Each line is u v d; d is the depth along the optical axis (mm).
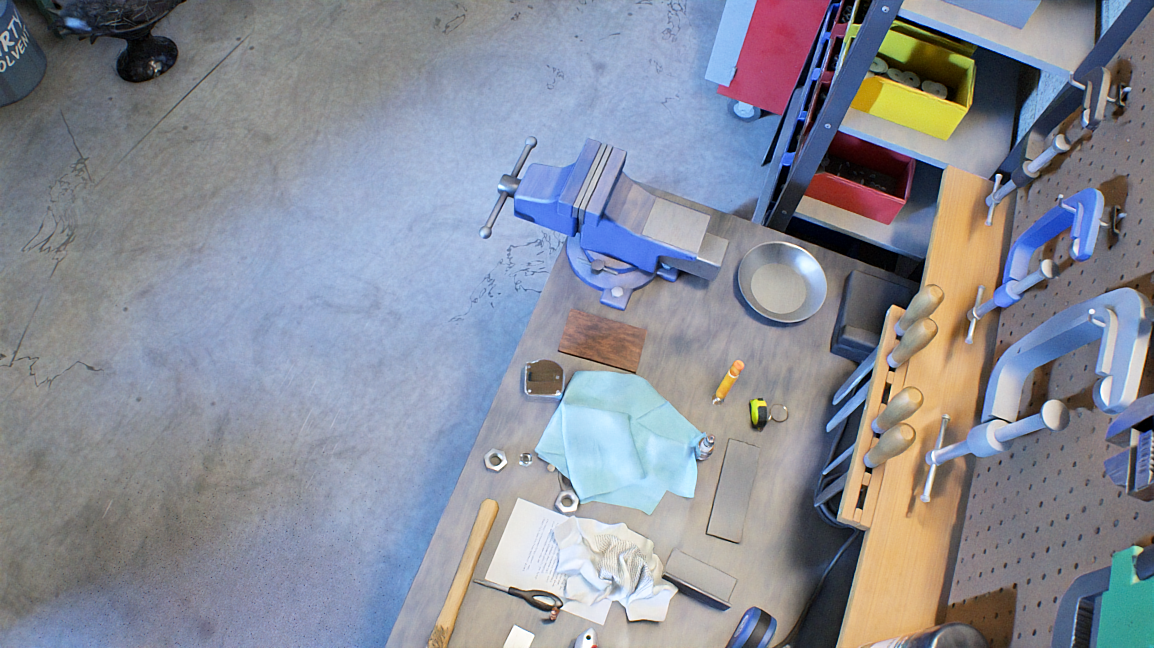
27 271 2343
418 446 2211
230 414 2211
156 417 2192
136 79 2639
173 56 2682
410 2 2858
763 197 2175
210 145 2562
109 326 2290
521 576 1217
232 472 2147
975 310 1000
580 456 1281
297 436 2199
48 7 2387
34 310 2294
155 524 2075
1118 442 619
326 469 2168
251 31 2764
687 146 2673
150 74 2646
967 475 1008
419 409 2254
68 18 2421
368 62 2735
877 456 969
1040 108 1226
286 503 2124
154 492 2109
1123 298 681
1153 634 465
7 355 2231
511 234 2496
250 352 2288
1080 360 801
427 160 2587
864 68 1158
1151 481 551
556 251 2482
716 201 2593
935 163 1265
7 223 2404
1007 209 1180
